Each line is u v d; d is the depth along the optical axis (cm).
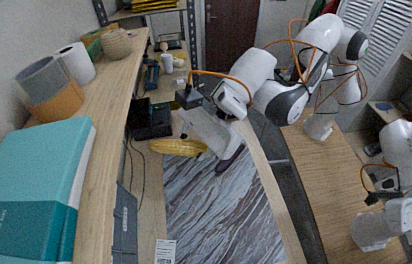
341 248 54.2
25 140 17.9
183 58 144.0
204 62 276.7
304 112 106.1
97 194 17.1
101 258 13.0
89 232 14.4
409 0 60.1
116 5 80.9
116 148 21.9
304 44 38.5
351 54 41.0
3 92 20.5
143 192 68.2
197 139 86.0
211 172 74.0
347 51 41.4
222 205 64.7
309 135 92.5
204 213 62.8
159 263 51.1
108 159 20.1
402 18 68.6
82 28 47.9
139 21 141.1
